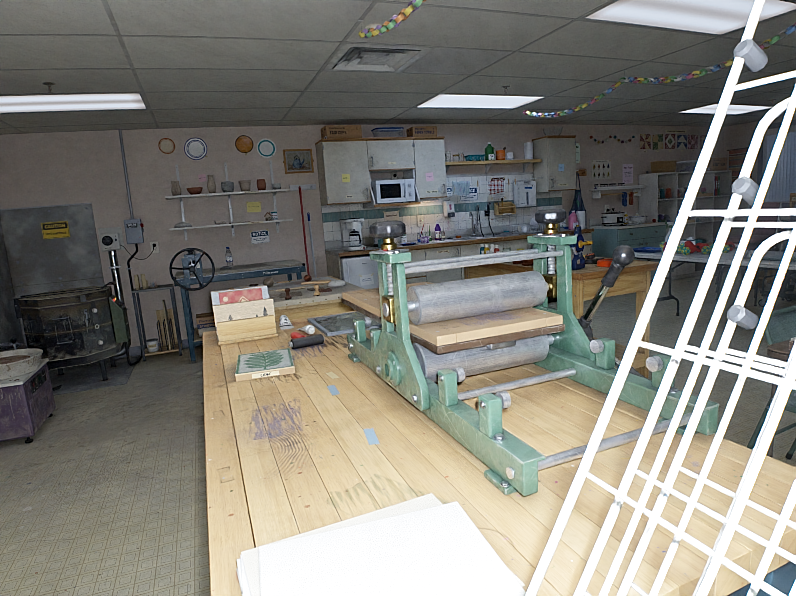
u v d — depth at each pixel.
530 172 6.747
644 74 4.233
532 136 6.688
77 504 2.420
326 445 0.889
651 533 0.333
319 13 2.522
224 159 5.361
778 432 2.138
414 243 5.692
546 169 6.495
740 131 7.728
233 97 4.095
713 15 2.861
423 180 5.863
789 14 2.861
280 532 0.646
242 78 3.568
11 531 2.208
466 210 6.477
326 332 1.714
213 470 0.823
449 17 2.705
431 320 1.031
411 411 1.015
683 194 7.534
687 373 3.618
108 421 3.493
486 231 6.609
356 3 2.437
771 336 1.982
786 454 2.356
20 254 4.782
